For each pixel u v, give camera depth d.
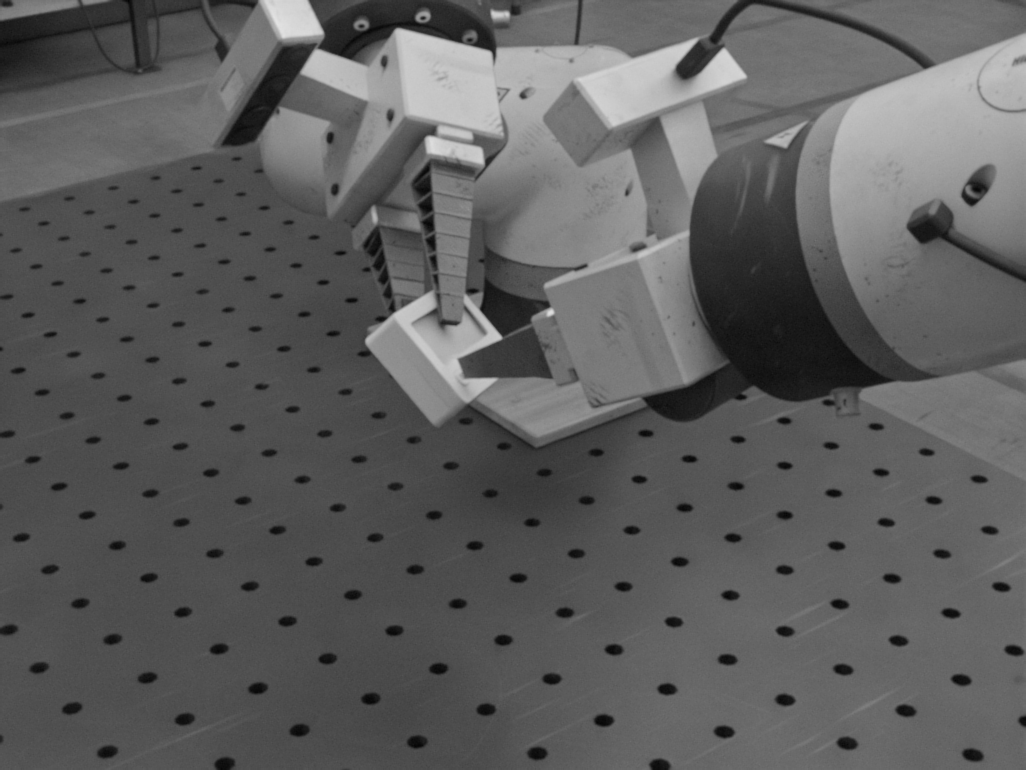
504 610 1.120
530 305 1.378
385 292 0.826
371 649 1.084
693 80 0.655
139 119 4.802
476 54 0.826
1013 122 0.514
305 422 1.356
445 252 0.782
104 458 1.308
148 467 1.295
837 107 0.590
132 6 5.122
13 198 4.256
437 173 0.790
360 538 1.201
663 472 1.278
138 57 5.195
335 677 1.058
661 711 1.024
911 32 5.485
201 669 1.068
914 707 1.024
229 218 1.751
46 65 5.288
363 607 1.126
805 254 0.570
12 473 1.290
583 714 1.023
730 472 1.276
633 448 1.311
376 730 1.012
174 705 1.036
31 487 1.271
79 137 4.670
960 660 1.065
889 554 1.174
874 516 1.218
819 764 0.979
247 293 1.582
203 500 1.251
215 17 5.765
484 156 0.820
